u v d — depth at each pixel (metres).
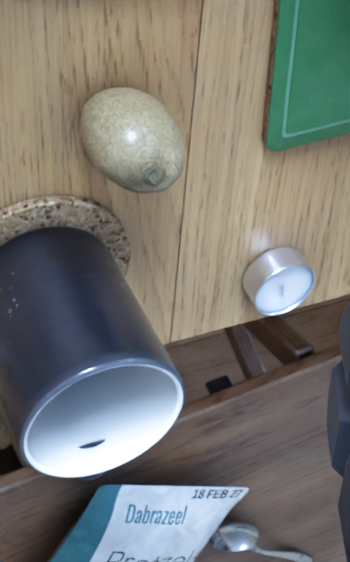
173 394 0.535
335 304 2.025
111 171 0.496
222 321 0.674
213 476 0.950
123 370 0.571
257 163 0.592
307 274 0.649
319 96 0.567
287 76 0.549
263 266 0.639
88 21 0.489
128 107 0.493
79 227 0.565
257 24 0.527
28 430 0.502
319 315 2.029
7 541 0.897
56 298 0.519
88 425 0.562
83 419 0.564
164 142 0.495
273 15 0.526
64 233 0.551
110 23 0.495
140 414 0.556
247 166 0.591
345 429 0.103
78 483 0.879
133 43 0.507
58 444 0.549
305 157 0.603
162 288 0.632
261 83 0.554
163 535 0.901
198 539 0.930
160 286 0.630
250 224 0.623
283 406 0.917
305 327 2.038
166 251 0.612
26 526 0.892
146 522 0.887
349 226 0.659
